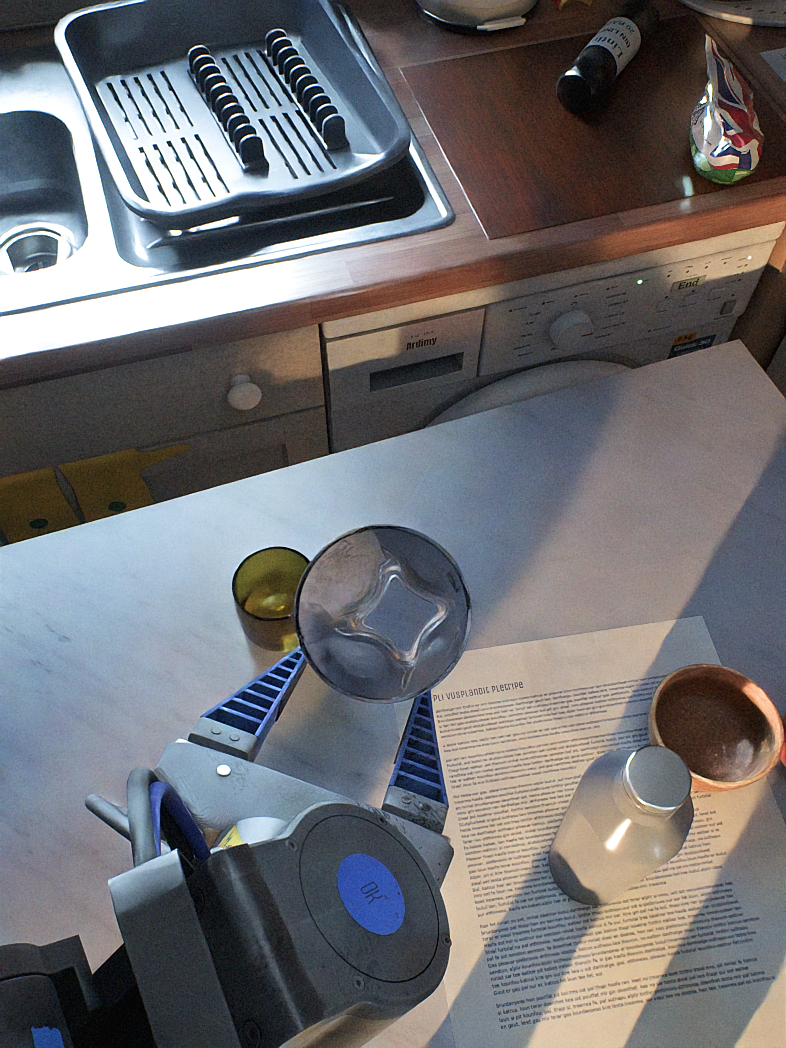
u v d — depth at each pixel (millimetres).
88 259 1009
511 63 1208
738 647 885
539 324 1168
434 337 1129
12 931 749
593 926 752
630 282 1154
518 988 728
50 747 830
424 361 1205
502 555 939
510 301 1119
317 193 1029
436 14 1242
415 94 1172
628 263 1120
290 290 989
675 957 741
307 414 1168
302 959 228
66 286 987
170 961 221
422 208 1057
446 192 1076
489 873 773
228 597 911
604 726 842
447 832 791
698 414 1038
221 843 342
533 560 936
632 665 874
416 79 1189
